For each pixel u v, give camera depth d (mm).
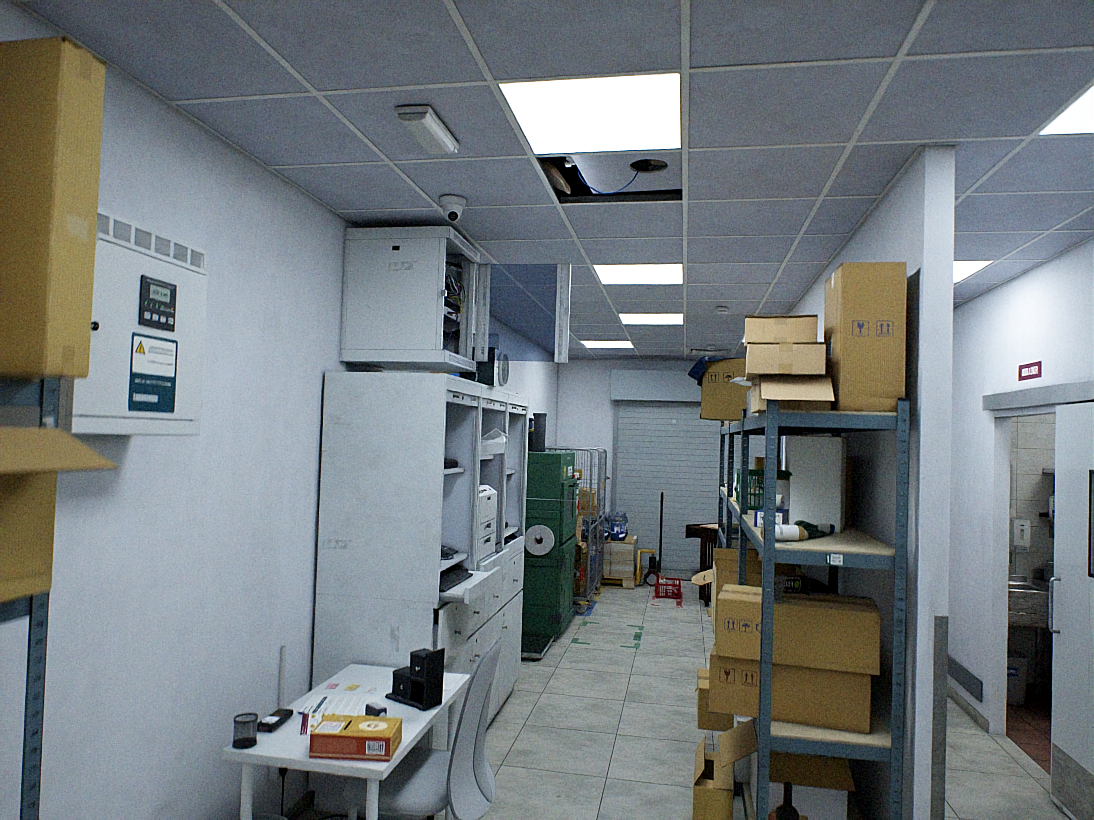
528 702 5057
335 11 1909
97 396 1912
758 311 6049
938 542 2573
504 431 4700
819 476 3209
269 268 3121
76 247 1438
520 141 2712
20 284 1390
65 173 1408
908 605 2687
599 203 3402
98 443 2231
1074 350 3833
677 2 1822
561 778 3943
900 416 2612
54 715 2095
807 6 1823
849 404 2666
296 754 2494
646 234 3902
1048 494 5513
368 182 3222
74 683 2163
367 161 2971
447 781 2650
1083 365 3741
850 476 3458
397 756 2519
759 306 5827
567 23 1932
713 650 2918
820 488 3205
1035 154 2675
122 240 1983
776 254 4221
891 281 2654
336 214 3700
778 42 1991
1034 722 4961
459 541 4074
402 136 2708
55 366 1398
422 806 2657
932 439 2589
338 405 3566
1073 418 3730
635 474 9824
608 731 4599
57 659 2101
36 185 1391
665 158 2928
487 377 4233
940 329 2597
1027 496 5540
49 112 1393
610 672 5769
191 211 2621
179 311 2214
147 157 2400
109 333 1946
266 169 3078
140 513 2413
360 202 3509
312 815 3476
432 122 2491
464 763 2720
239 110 2527
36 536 1437
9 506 1378
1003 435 4798
